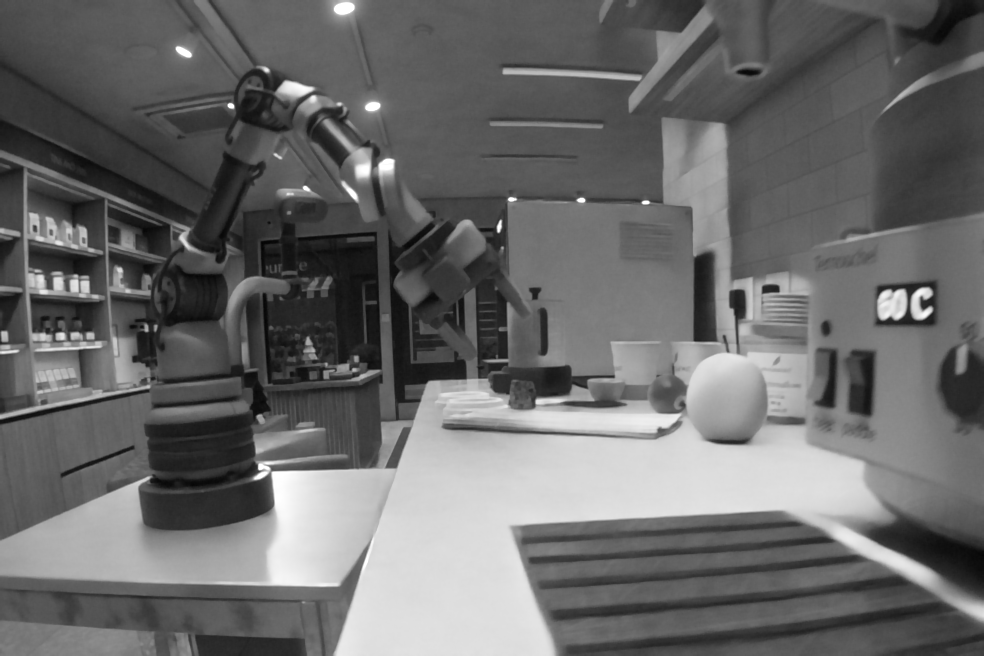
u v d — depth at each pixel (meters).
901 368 0.232
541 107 4.688
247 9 2.761
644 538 0.302
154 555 0.610
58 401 3.320
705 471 0.449
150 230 4.851
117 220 4.378
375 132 5.150
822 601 0.218
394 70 3.840
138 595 0.543
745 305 1.171
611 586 0.244
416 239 0.571
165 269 0.665
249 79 0.568
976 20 0.170
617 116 4.870
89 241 3.758
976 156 0.182
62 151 3.096
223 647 2.156
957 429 0.201
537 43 3.496
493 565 0.272
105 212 3.724
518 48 3.571
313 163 5.786
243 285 0.921
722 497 0.374
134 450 4.145
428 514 0.356
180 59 3.205
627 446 0.560
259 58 3.399
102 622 0.554
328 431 4.292
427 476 0.457
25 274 2.882
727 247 1.229
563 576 0.257
